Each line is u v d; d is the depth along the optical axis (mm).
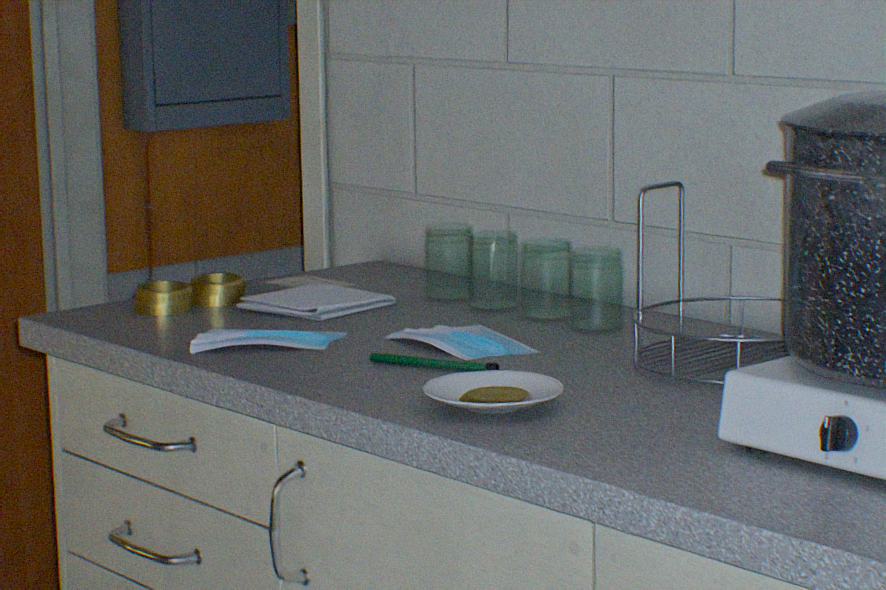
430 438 1833
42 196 3668
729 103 2288
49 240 3691
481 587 1868
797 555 1498
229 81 3887
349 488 2014
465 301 2509
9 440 3644
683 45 2332
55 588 3759
